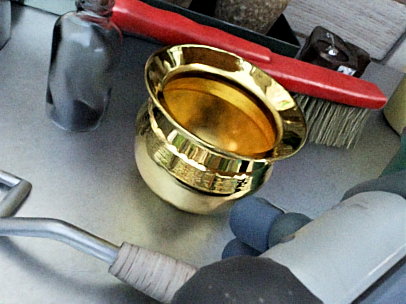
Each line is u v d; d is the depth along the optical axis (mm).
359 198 52
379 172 351
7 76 247
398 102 422
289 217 90
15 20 295
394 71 599
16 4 311
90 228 193
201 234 218
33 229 157
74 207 198
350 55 439
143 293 180
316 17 531
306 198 281
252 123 253
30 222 158
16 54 267
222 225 229
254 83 234
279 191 274
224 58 234
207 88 249
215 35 256
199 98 256
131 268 157
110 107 266
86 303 166
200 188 187
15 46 272
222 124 266
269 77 235
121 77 297
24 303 157
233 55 236
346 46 457
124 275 159
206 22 345
